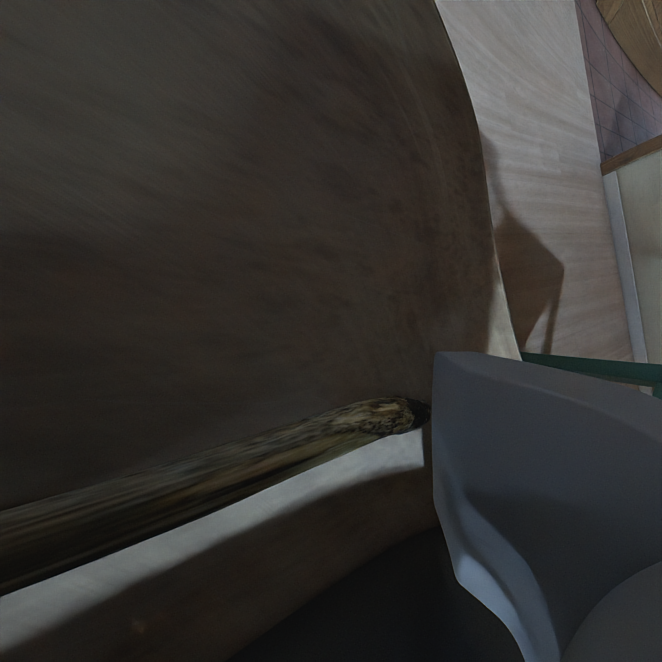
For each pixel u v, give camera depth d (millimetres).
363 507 62
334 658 54
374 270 63
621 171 1241
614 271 1417
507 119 823
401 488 68
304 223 55
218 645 54
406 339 72
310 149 56
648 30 1324
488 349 99
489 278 98
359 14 65
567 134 1079
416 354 75
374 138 63
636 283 1415
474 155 85
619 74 1386
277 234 53
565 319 1148
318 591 60
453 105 78
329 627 56
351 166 60
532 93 899
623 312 1490
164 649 52
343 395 59
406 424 62
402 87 68
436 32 76
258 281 51
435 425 61
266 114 54
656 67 1548
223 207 50
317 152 57
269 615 57
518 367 55
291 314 53
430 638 56
